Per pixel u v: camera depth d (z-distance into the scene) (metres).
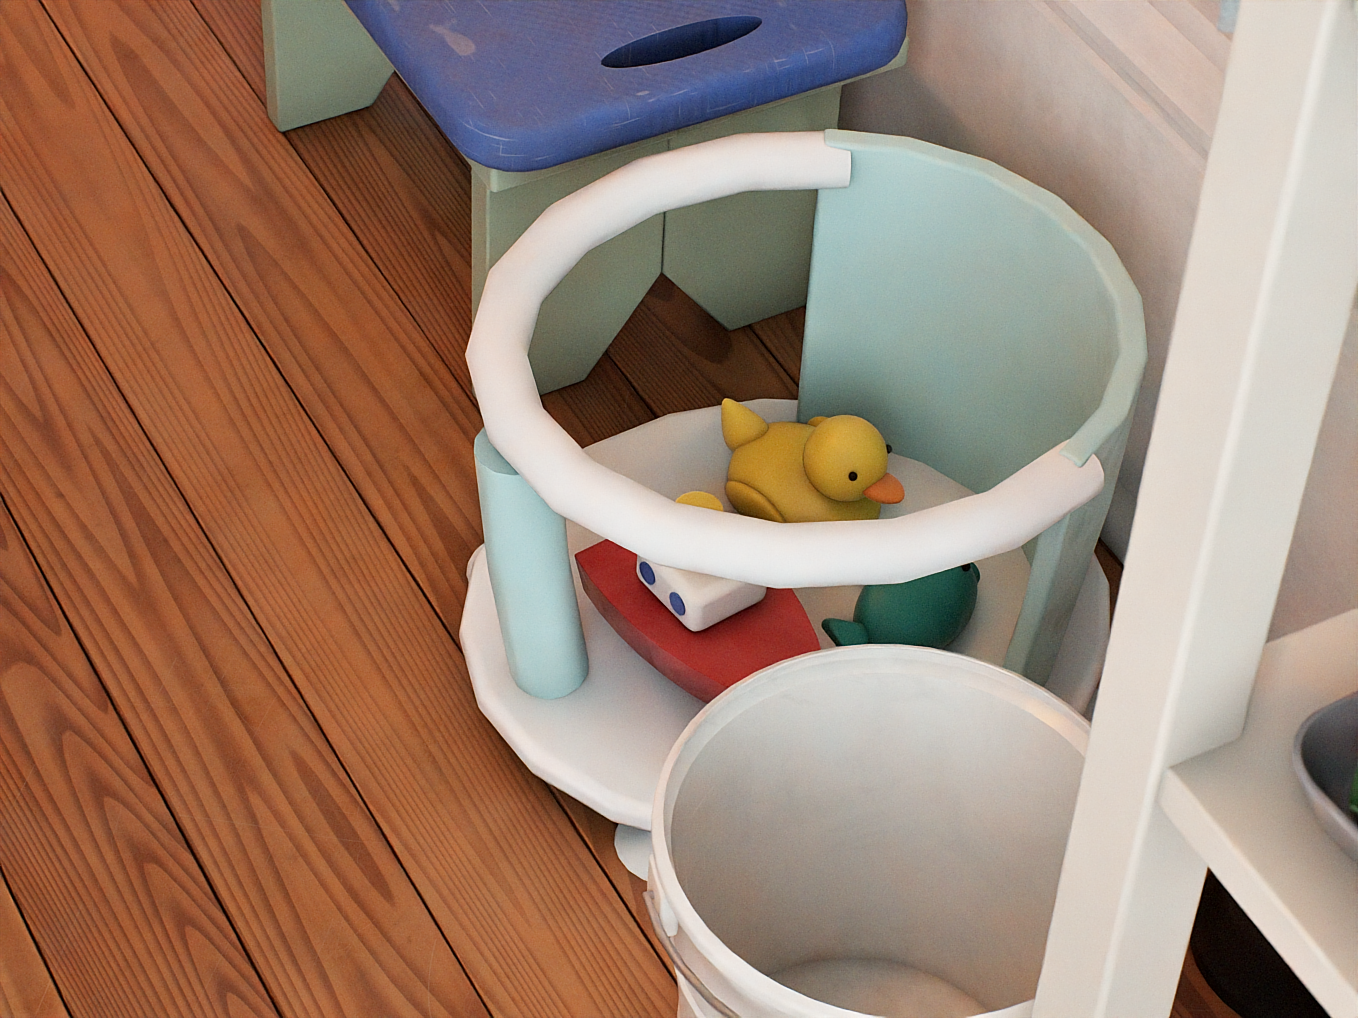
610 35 1.551
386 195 1.814
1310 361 0.852
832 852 1.388
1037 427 1.553
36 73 1.882
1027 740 1.319
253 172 1.823
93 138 1.840
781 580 1.329
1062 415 1.526
